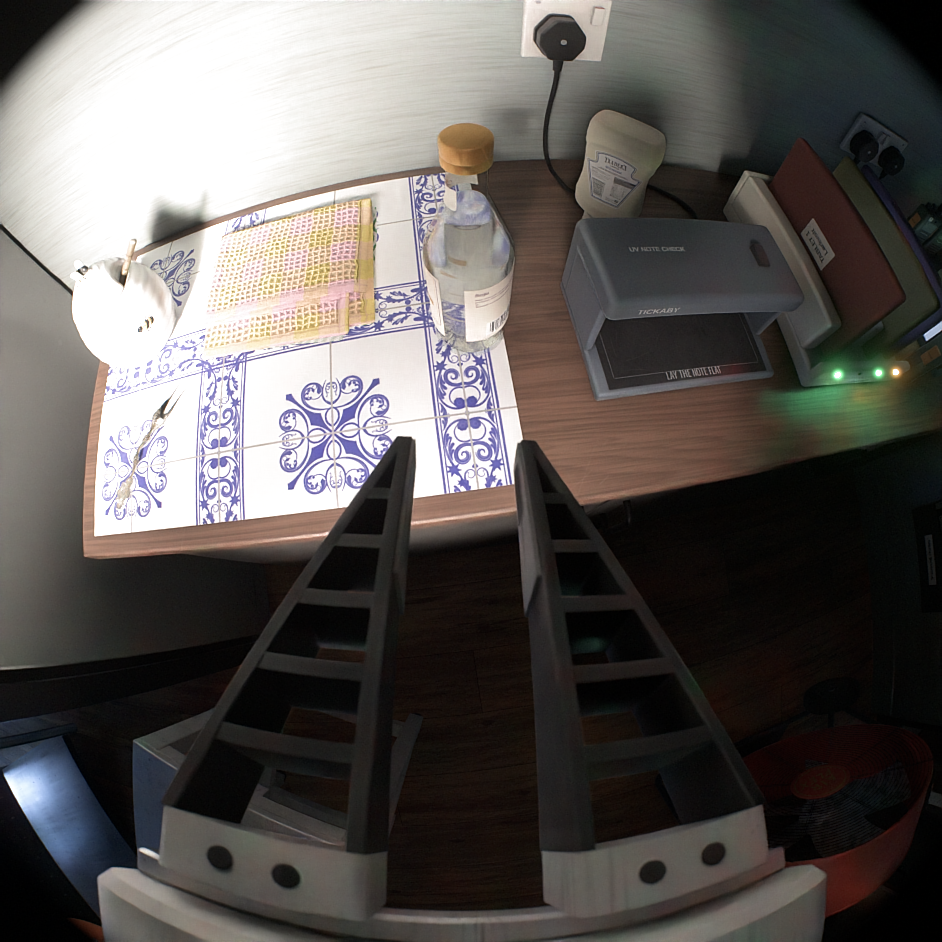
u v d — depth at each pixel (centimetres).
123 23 14.6
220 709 6.0
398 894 93.6
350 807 5.1
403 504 10.5
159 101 26.5
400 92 35.6
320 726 109.1
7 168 21.0
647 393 38.6
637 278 30.4
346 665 7.1
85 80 18.3
